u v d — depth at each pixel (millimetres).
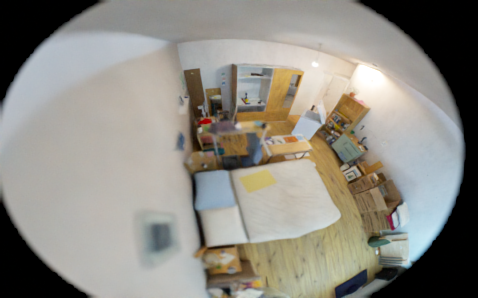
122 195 465
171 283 330
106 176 402
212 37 1308
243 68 2463
